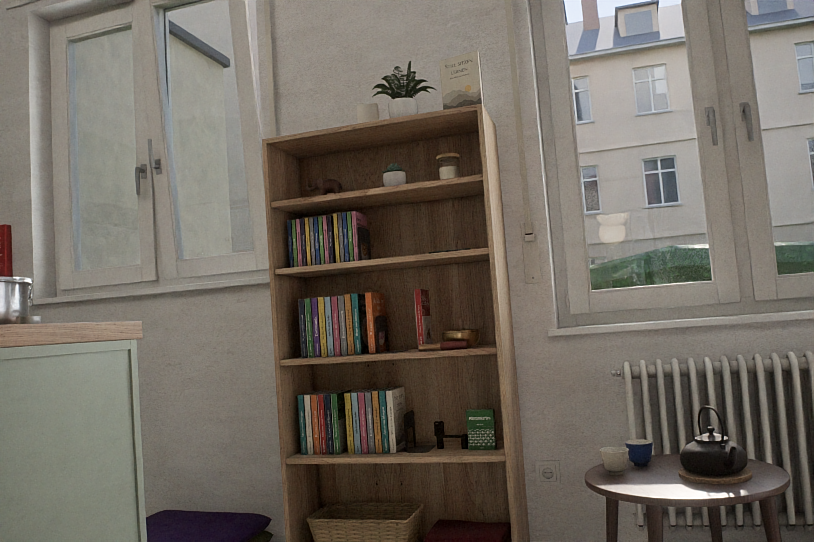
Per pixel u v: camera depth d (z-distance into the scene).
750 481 1.699
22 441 1.042
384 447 2.345
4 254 3.113
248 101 2.870
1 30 3.243
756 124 2.370
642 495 1.658
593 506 2.358
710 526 1.991
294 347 2.531
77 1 3.152
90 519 1.161
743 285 2.377
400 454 2.314
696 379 2.175
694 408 2.168
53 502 1.088
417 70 2.623
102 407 1.216
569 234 2.537
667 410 2.306
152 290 2.881
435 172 2.556
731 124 2.413
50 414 1.100
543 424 2.422
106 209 4.515
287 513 2.367
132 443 1.282
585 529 2.362
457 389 2.491
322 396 2.420
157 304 2.905
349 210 2.640
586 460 2.373
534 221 2.460
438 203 2.547
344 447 2.431
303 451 2.430
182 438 2.838
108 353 1.244
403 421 2.441
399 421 2.397
